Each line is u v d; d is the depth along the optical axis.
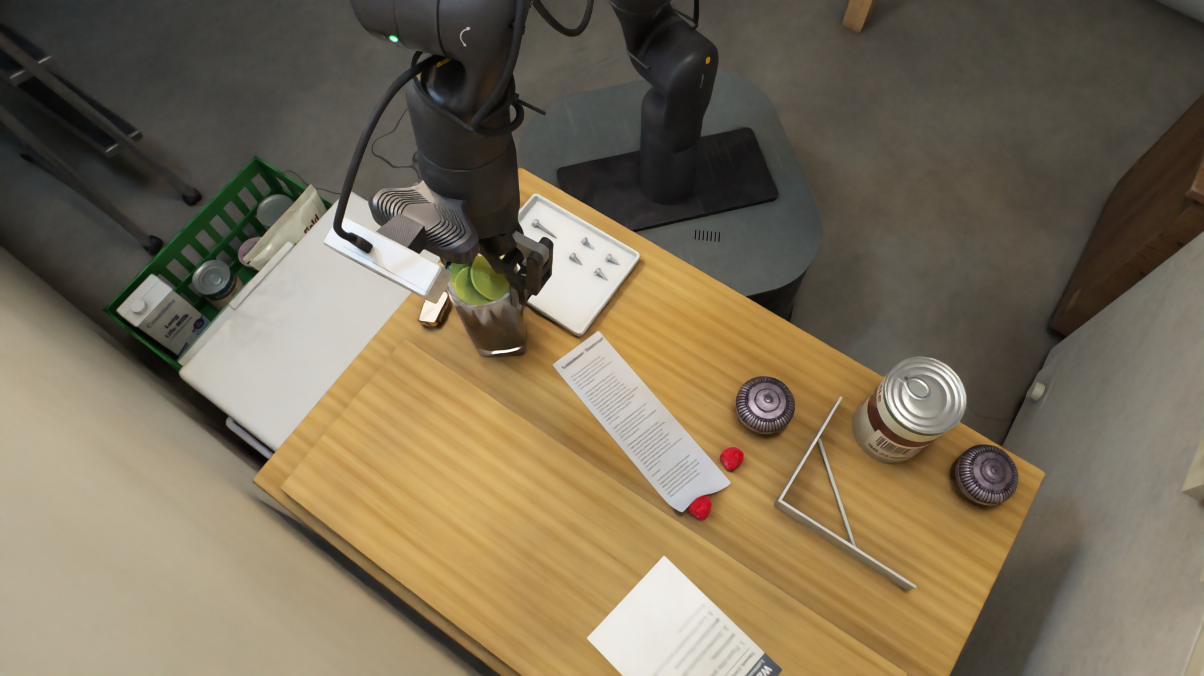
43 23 1.889
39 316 0.918
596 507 0.755
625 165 1.305
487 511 0.755
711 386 0.820
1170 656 0.592
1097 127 1.697
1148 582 0.684
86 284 1.590
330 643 0.434
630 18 0.897
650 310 0.856
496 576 0.731
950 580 0.738
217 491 0.661
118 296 1.351
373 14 0.437
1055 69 1.763
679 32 0.987
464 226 0.559
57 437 0.425
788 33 1.815
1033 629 0.846
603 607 0.718
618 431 0.802
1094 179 1.643
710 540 0.758
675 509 0.770
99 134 1.444
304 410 1.115
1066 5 1.842
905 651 0.714
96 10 1.900
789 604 0.716
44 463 0.359
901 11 1.839
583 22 0.609
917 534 0.756
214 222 1.642
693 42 0.980
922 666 0.708
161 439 0.709
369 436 0.787
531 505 0.757
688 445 0.795
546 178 1.310
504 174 0.568
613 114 1.360
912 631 0.721
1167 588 0.650
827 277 1.561
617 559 0.735
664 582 0.726
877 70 1.768
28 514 0.281
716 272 1.234
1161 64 1.767
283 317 1.174
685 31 0.990
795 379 0.821
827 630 0.706
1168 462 0.775
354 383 0.829
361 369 0.835
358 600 0.648
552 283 0.867
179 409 1.116
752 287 1.222
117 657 0.225
